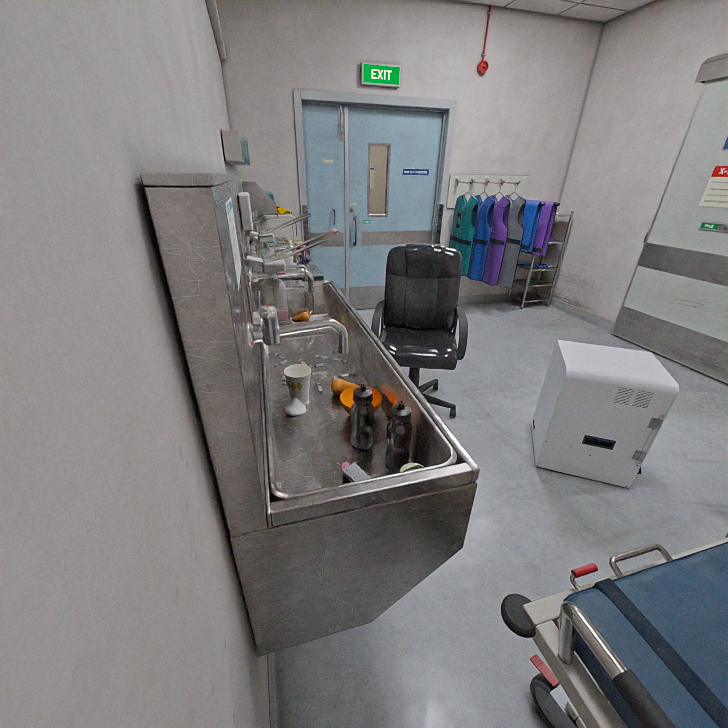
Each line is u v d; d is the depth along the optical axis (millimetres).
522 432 2341
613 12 3384
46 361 204
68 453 214
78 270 252
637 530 1696
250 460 615
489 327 3985
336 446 1174
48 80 242
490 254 4052
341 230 3953
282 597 811
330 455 1136
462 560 1552
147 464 336
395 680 1179
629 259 3643
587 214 4043
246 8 2862
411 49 3281
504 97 3682
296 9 2945
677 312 3205
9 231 186
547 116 3887
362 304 4428
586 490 1910
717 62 2708
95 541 232
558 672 654
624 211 3636
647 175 3386
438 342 2341
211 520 577
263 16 2911
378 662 1222
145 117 473
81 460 227
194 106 979
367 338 1458
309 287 1356
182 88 809
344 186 3755
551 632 691
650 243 3357
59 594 191
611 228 3790
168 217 419
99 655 221
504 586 1455
